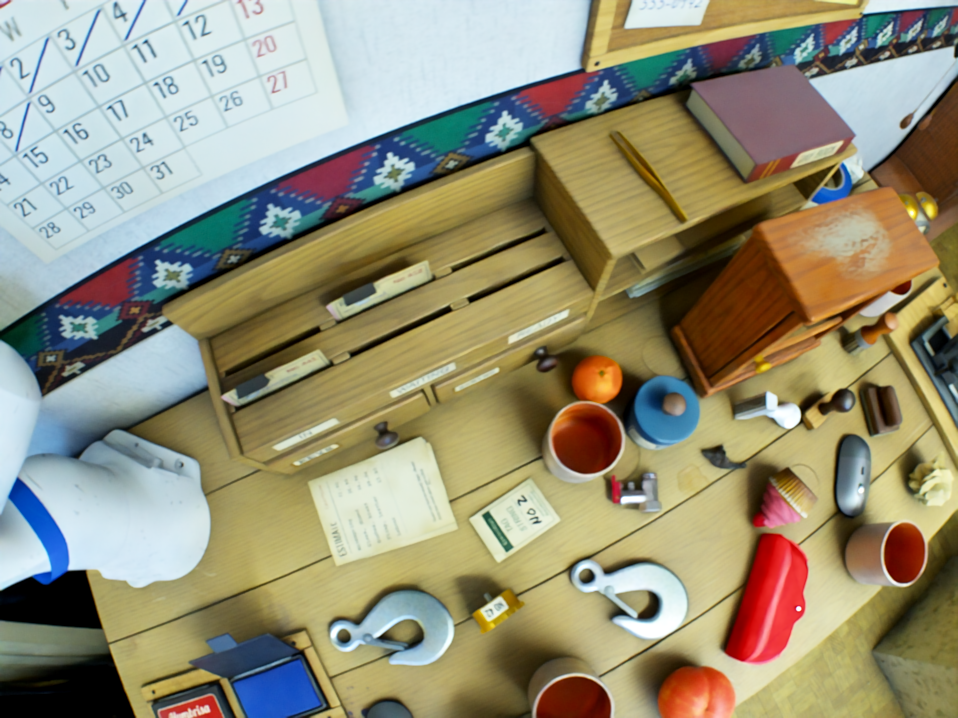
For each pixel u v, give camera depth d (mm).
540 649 509
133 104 257
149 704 457
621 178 467
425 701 486
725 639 507
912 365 612
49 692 931
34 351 388
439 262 530
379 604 513
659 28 413
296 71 301
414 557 545
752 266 437
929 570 1175
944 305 645
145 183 312
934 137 1018
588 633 515
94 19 199
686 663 499
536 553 548
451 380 534
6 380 257
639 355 634
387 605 512
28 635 564
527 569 542
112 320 421
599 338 641
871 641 1112
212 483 569
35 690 858
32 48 188
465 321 506
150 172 307
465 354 498
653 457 587
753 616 492
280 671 481
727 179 471
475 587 534
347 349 495
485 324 505
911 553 485
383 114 388
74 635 668
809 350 606
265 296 487
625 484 576
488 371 564
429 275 521
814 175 569
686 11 399
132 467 484
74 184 277
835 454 584
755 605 497
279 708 465
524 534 547
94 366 460
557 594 531
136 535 427
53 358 412
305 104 328
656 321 650
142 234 360
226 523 553
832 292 376
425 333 501
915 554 477
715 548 547
